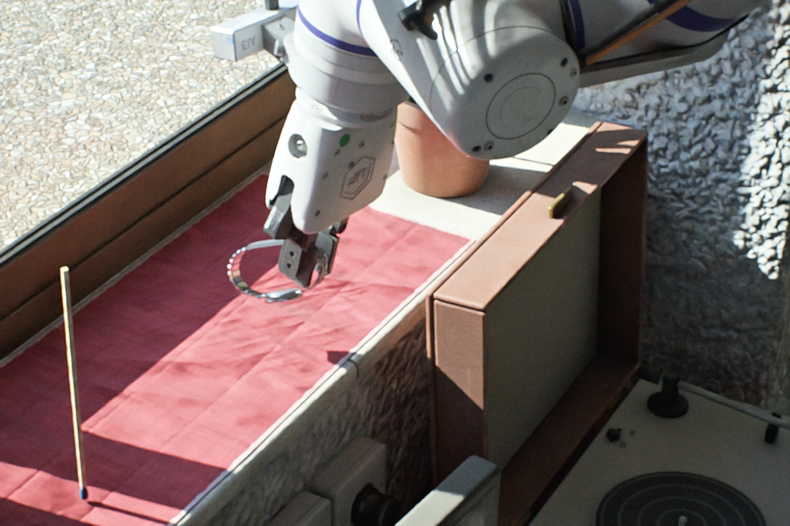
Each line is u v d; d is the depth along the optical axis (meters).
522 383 1.749
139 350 1.513
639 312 1.870
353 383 1.511
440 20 1.179
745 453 1.782
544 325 1.766
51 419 1.429
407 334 1.647
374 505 1.577
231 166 1.730
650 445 1.790
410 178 1.742
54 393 1.458
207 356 1.508
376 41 1.236
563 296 1.795
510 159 1.808
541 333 1.764
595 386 1.869
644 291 1.966
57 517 1.328
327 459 1.576
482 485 1.254
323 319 1.558
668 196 1.895
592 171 1.700
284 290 1.491
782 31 1.739
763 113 1.791
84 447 1.399
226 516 1.442
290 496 1.534
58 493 1.352
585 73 1.237
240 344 1.524
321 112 1.358
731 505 1.694
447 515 1.224
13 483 1.358
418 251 1.656
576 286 1.822
